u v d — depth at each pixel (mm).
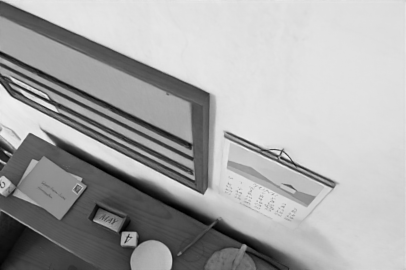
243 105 539
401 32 319
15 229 1353
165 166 890
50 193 1164
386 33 327
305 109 476
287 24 375
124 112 736
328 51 378
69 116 935
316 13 346
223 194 885
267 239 1056
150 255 1092
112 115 782
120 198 1160
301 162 595
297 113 491
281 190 703
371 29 331
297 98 465
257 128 573
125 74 599
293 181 647
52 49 654
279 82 457
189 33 462
